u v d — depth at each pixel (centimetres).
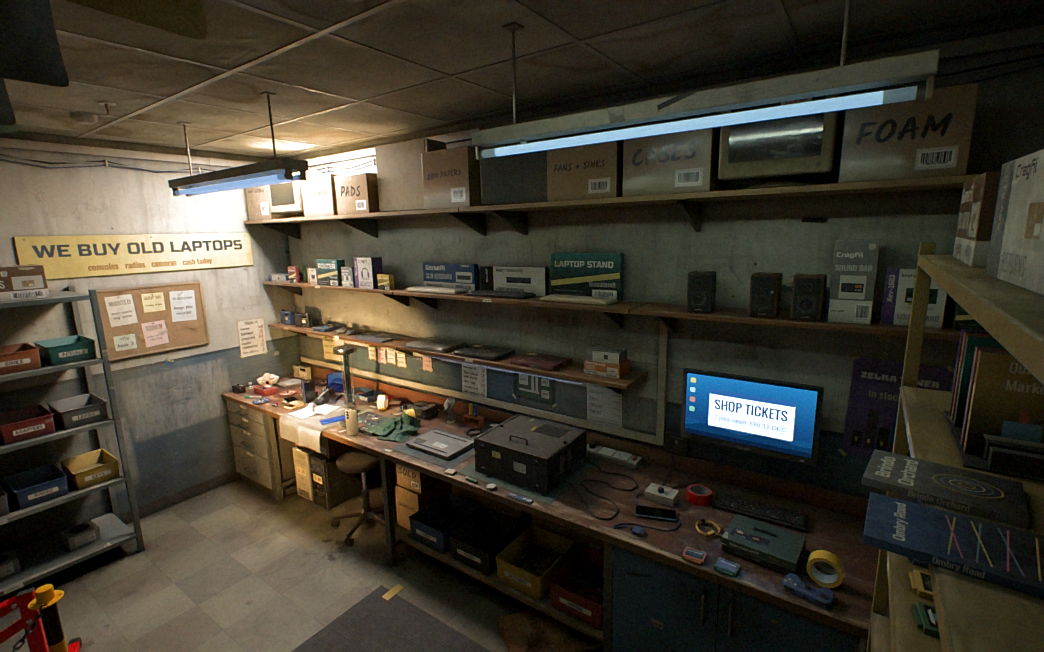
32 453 302.0
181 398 366.2
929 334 161.4
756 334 217.3
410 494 321.4
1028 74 157.2
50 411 295.6
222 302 383.5
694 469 242.1
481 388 318.9
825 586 166.1
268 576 288.3
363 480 329.3
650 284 241.6
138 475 348.4
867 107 156.0
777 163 170.5
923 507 71.0
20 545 301.4
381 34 159.4
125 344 333.9
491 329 306.0
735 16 152.4
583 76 208.5
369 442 290.7
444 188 264.4
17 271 261.6
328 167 371.6
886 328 169.1
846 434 203.4
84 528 303.2
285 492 376.8
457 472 251.7
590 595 238.8
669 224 231.3
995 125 163.4
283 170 221.1
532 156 239.6
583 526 203.7
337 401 363.4
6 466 293.2
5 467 292.9
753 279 193.3
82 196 310.0
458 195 259.7
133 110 245.2
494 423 311.2
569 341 274.3
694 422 221.6
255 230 399.0
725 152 179.3
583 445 253.9
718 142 191.3
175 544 320.7
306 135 316.6
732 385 209.2
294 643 240.4
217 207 374.3
